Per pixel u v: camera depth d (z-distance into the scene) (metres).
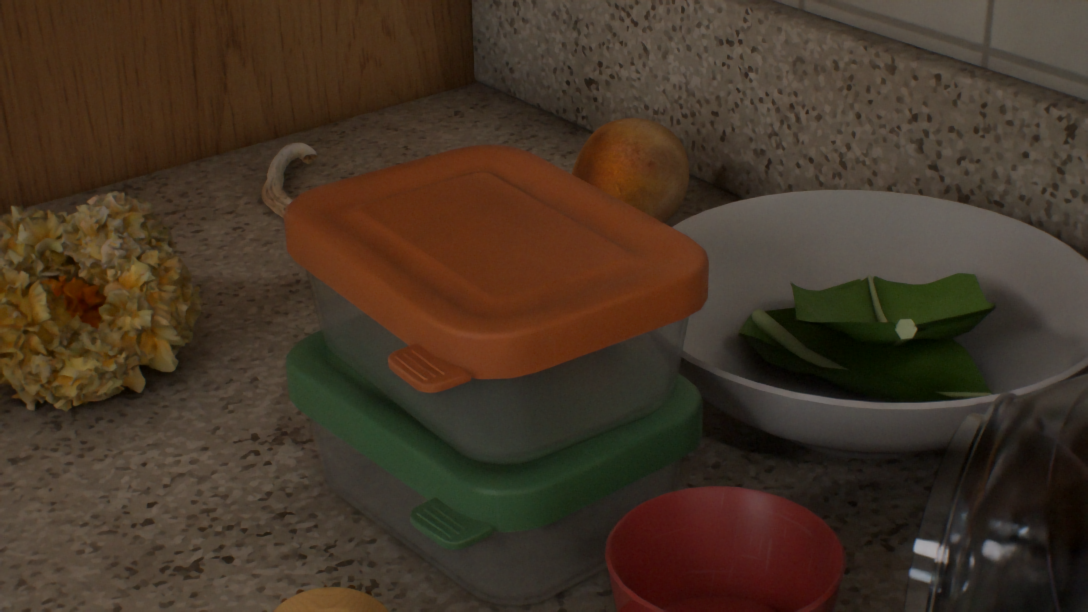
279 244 0.842
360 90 0.993
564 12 0.950
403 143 0.955
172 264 0.724
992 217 0.730
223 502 0.644
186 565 0.609
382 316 0.556
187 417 0.699
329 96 0.981
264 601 0.590
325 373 0.614
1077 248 0.720
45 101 0.877
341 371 0.621
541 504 0.551
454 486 0.554
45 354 0.694
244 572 0.605
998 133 0.736
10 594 0.597
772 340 0.710
